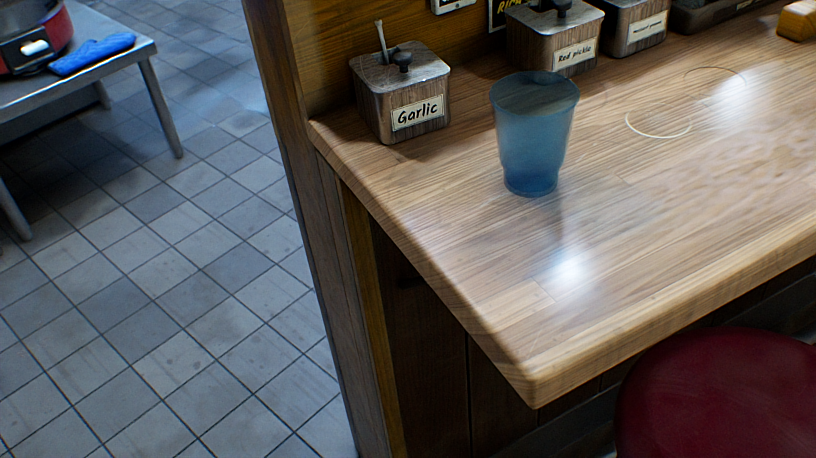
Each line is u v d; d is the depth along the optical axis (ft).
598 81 2.454
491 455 4.170
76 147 7.976
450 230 1.932
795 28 2.509
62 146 8.019
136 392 5.276
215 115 8.241
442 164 2.166
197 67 9.209
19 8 6.035
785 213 1.865
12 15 6.012
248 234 6.552
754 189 1.949
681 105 2.295
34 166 7.754
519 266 1.803
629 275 1.746
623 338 1.624
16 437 5.065
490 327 1.666
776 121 2.182
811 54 2.465
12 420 5.182
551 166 2.110
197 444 4.888
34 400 5.304
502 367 1.668
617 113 2.293
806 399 2.499
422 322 3.096
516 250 1.849
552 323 1.652
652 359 2.704
